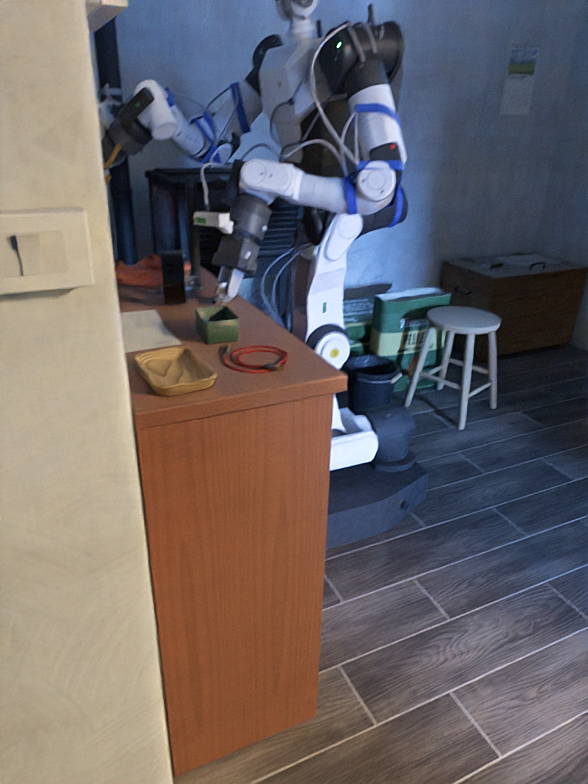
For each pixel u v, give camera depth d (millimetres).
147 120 1364
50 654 843
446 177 3210
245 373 950
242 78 2550
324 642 1502
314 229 1545
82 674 882
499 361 3293
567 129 3356
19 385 671
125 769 1004
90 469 751
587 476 2239
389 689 1382
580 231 3390
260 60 1529
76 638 850
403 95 2912
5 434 685
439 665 1446
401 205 1588
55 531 766
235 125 1601
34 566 772
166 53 2388
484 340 3170
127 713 956
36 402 687
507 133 3265
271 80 1389
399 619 1577
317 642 1213
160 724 1003
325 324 1647
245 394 883
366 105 1182
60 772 944
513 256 3456
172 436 870
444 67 2946
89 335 685
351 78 1189
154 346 1046
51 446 716
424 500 2072
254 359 1005
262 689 1197
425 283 3443
